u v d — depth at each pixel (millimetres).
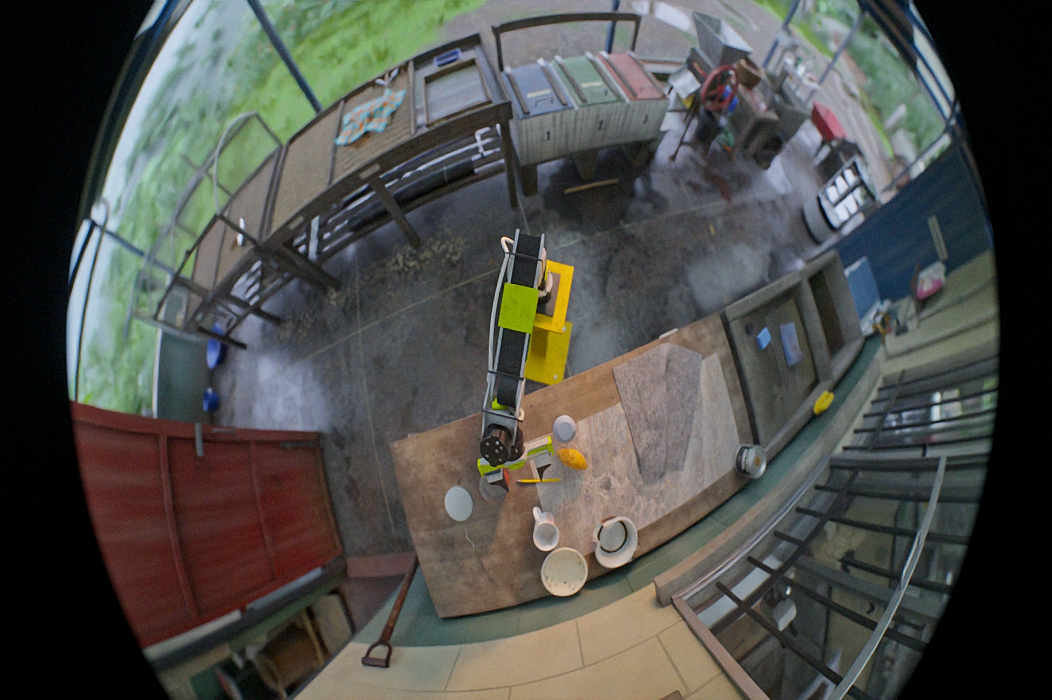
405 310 1919
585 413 903
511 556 809
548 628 626
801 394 915
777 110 1622
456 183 1747
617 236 1985
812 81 1649
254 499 935
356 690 377
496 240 2005
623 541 793
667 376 912
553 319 972
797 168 2206
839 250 1552
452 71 1393
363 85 1396
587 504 839
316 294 1992
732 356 975
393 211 1594
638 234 1985
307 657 1040
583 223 2014
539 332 1289
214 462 719
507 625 687
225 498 723
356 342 1883
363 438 1731
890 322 791
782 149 2153
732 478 822
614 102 1444
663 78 2408
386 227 2085
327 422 1758
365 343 1878
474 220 2050
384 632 612
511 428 522
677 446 859
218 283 1115
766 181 2129
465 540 823
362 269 2012
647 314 1854
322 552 1336
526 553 810
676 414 883
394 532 1590
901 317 683
